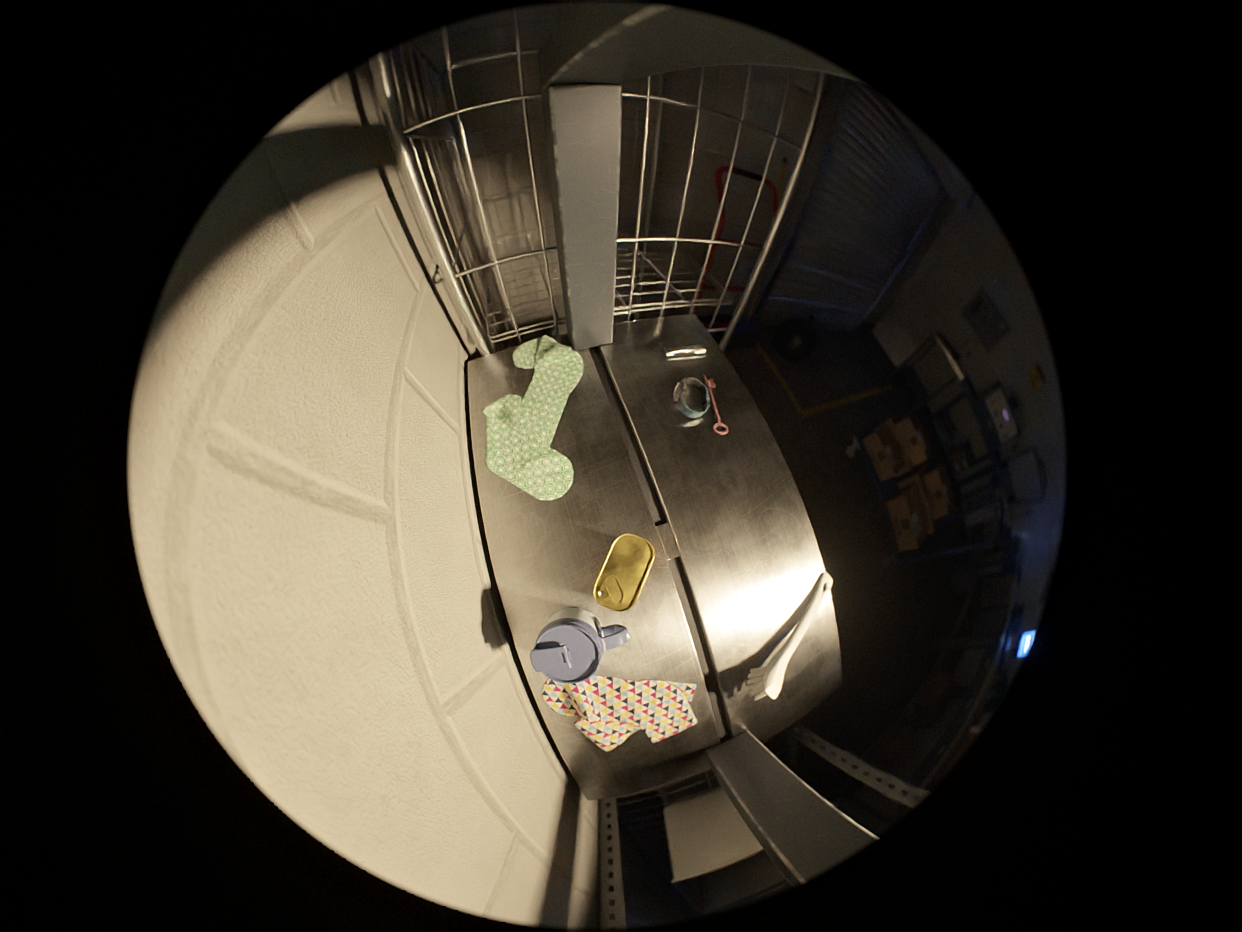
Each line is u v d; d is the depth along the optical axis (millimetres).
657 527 424
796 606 360
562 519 428
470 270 360
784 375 1541
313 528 111
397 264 259
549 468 456
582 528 423
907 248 651
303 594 83
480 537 430
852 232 751
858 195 457
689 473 454
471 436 529
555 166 190
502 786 132
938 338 838
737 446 472
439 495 329
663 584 390
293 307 89
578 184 222
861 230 706
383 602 158
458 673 208
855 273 1108
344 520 146
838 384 1546
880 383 1602
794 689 296
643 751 275
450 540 322
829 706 741
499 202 653
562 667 251
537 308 1163
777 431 1381
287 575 76
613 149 175
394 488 230
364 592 141
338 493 146
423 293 362
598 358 560
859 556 1085
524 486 445
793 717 268
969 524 758
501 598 382
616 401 520
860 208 544
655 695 317
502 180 564
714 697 320
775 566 390
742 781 153
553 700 317
